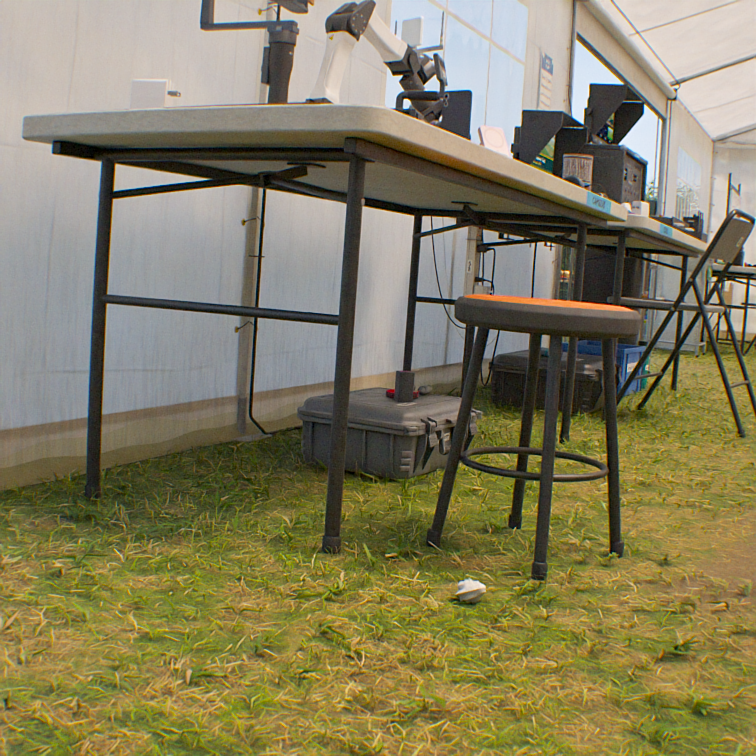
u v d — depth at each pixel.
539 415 3.754
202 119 1.644
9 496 1.969
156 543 1.686
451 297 4.176
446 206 3.156
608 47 6.099
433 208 3.310
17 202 1.991
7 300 2.000
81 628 1.310
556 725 1.123
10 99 1.930
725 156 10.669
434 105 2.850
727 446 3.307
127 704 1.094
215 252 2.650
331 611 1.471
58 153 1.848
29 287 2.054
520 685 1.238
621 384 4.477
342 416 1.743
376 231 3.487
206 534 1.829
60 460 2.196
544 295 5.374
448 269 4.118
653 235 3.787
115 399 2.352
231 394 2.796
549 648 1.352
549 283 5.436
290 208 2.962
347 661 1.283
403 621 1.450
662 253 4.975
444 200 2.893
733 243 3.637
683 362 6.841
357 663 1.278
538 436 3.253
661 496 2.438
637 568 1.795
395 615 1.473
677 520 2.190
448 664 1.295
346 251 1.713
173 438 2.574
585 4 5.433
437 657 1.318
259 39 2.701
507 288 4.809
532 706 1.141
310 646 1.325
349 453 2.447
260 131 1.601
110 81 2.192
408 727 1.100
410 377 2.522
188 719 1.074
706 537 2.049
